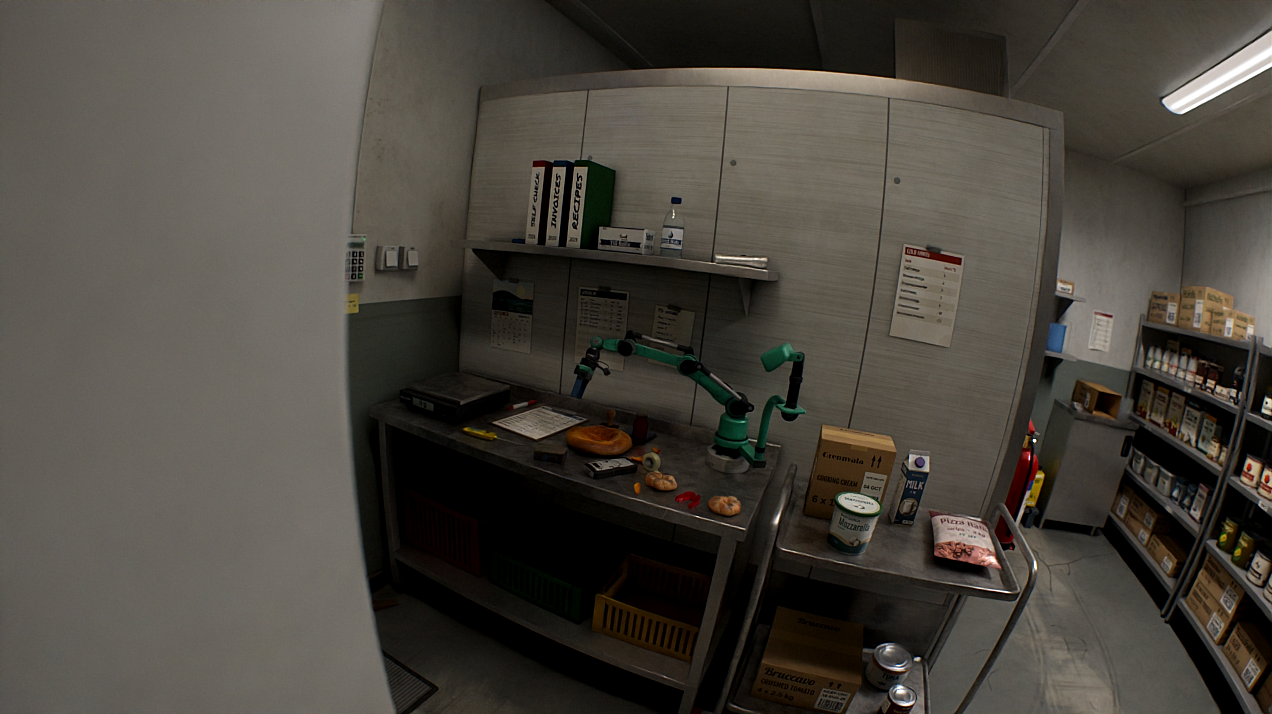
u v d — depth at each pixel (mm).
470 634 1790
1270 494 873
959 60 1461
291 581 263
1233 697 638
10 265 97
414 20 1597
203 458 206
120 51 120
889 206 1436
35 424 115
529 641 1805
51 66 89
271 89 203
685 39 2639
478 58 1969
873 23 1965
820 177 1517
